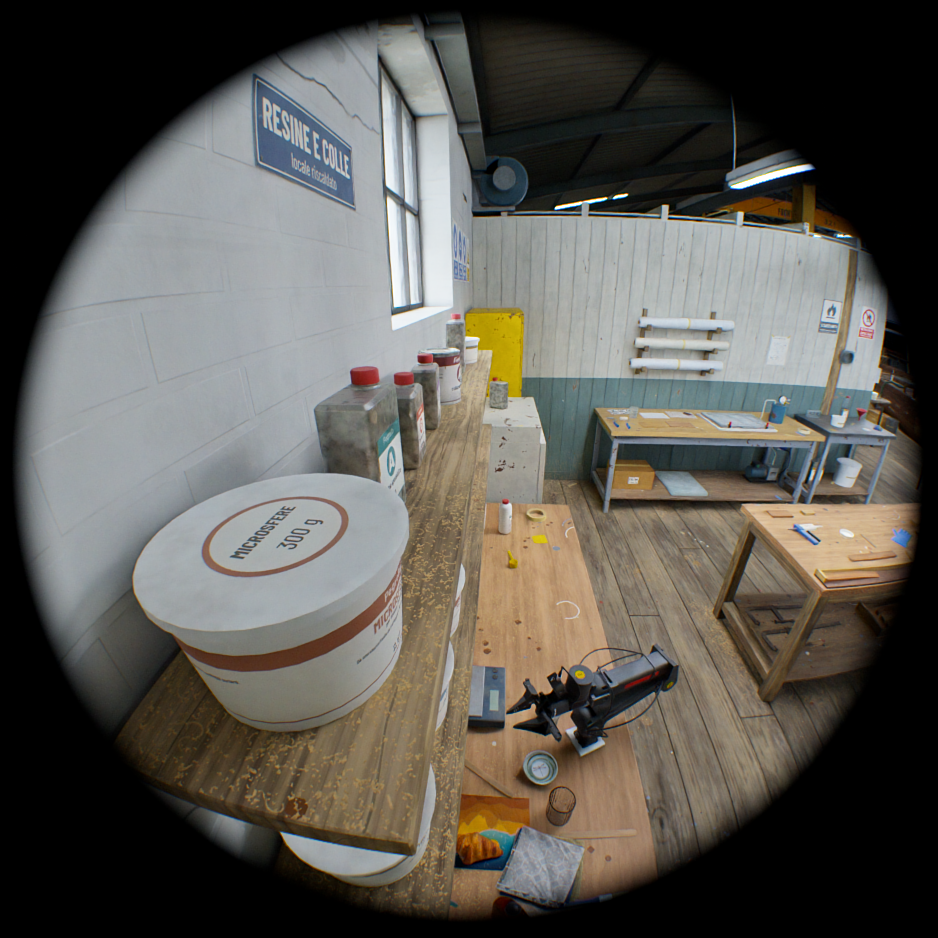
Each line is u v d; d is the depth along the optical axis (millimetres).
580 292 3752
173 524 293
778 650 2101
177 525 295
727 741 1811
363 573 243
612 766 1020
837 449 4136
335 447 420
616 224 3469
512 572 1809
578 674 936
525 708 958
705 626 2545
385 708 285
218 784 224
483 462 1623
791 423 3706
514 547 1981
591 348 3962
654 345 3739
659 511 3921
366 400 419
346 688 267
